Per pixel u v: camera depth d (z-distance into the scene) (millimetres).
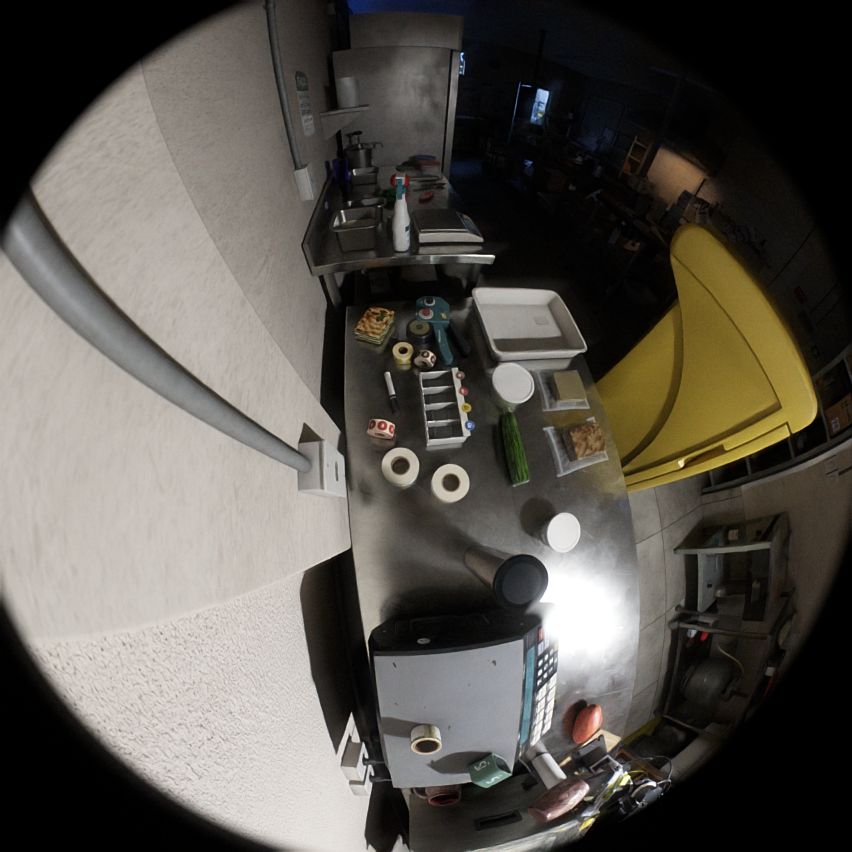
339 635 590
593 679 406
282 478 295
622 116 1562
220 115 146
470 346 798
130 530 78
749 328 276
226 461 188
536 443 684
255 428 210
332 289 851
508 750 215
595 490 632
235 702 147
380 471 651
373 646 365
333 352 1059
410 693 290
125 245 67
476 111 2920
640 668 801
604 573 541
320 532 397
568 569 554
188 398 126
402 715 268
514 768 273
